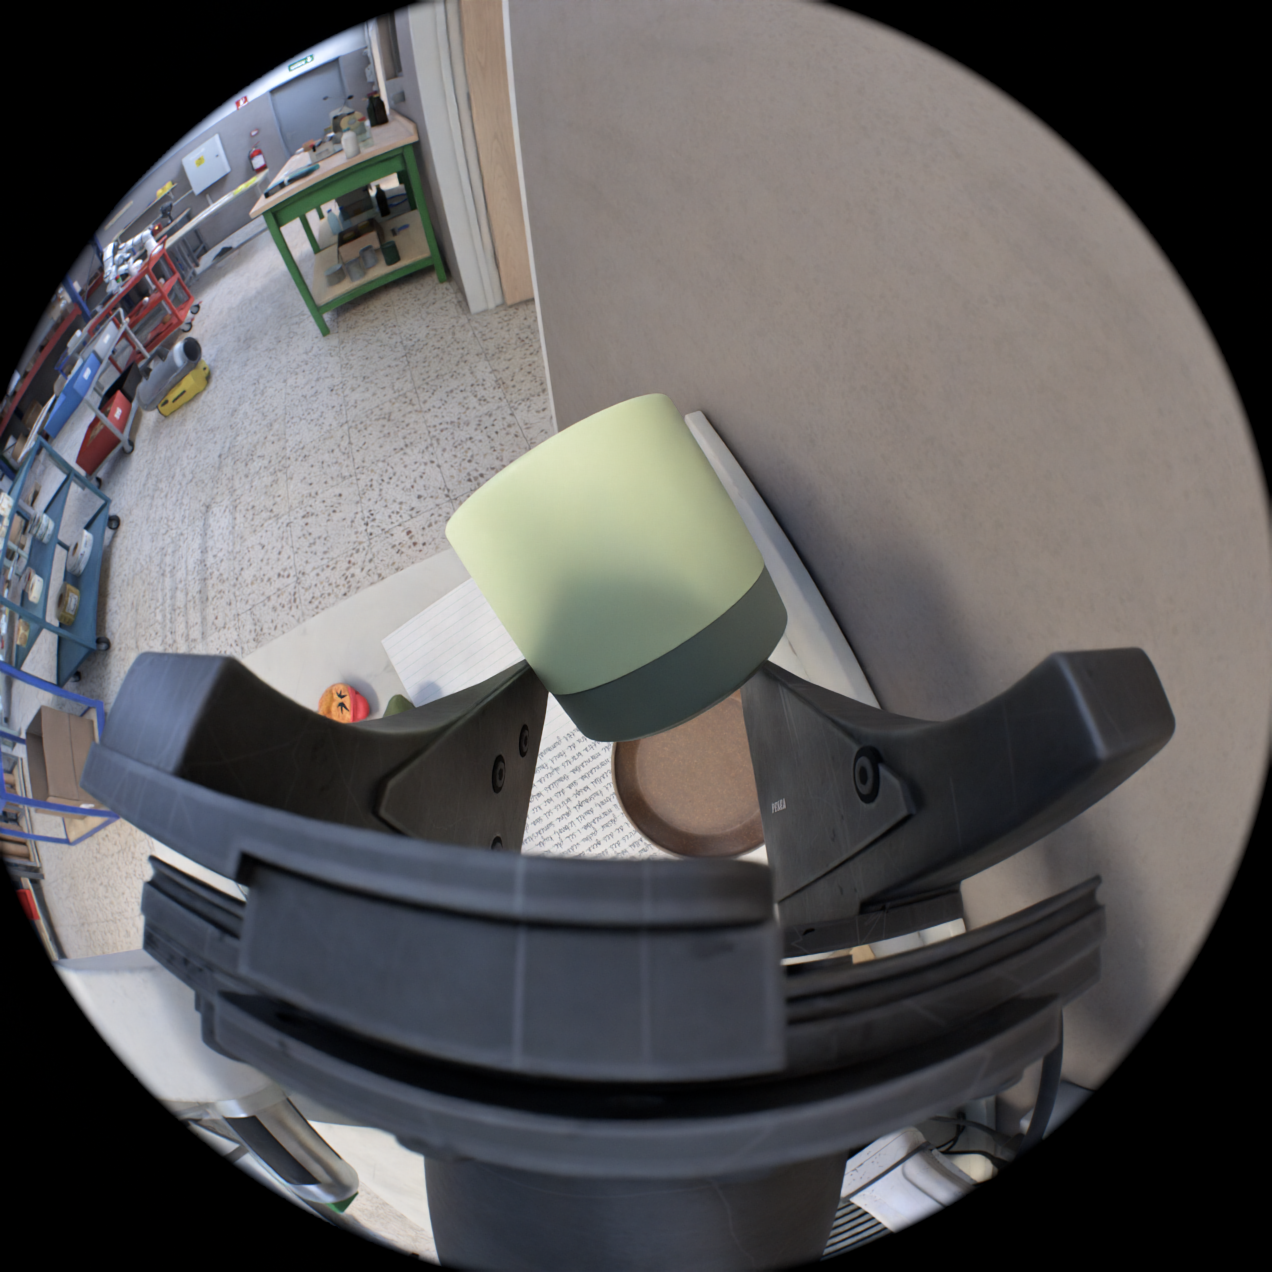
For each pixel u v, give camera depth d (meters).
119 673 1.243
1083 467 0.110
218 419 1.615
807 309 0.215
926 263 0.128
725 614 0.103
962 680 0.229
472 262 1.474
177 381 1.514
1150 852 0.094
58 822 0.958
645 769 0.359
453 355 1.649
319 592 1.355
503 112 0.828
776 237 0.198
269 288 1.988
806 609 0.343
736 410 0.345
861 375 0.208
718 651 0.103
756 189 0.182
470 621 0.395
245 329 1.847
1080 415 0.100
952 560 0.207
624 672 0.103
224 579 1.368
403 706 0.340
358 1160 0.204
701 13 0.072
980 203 0.081
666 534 0.097
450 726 0.076
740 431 0.355
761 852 0.345
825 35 0.050
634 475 0.094
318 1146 0.107
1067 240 0.058
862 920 0.057
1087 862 0.142
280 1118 0.104
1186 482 0.061
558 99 0.253
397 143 0.964
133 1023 0.055
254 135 1.485
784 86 0.102
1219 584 0.055
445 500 1.447
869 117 0.087
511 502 0.094
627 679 0.103
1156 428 0.067
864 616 0.307
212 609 1.334
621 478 0.093
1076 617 0.138
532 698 0.125
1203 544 0.060
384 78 1.062
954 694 0.240
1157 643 0.094
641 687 0.104
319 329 1.682
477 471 1.479
